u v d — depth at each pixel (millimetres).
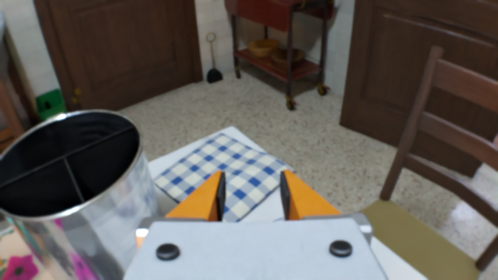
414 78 1481
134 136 327
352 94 1759
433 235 752
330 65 2202
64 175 288
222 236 84
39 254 252
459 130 644
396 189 1502
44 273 357
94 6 1690
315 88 2325
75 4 1601
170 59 2212
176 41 2156
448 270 668
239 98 2226
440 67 629
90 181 313
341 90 2216
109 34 1833
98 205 241
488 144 599
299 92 2279
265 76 2492
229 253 77
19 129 1147
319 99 2197
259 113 2067
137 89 2149
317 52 2251
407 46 1420
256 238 83
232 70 2595
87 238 247
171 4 1989
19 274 350
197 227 88
